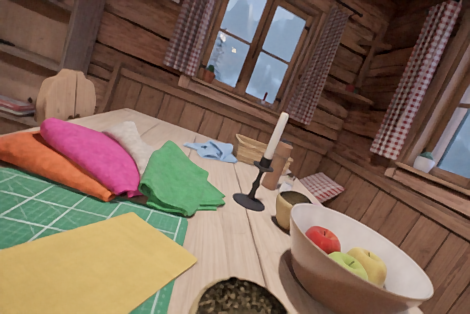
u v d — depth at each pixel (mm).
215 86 1680
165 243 347
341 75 1905
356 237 502
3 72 1450
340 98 1923
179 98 1668
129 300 245
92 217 341
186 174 534
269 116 1851
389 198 1286
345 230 511
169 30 1582
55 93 646
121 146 498
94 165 396
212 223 461
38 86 1504
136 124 916
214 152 882
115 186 387
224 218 498
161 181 457
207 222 457
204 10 1509
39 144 403
